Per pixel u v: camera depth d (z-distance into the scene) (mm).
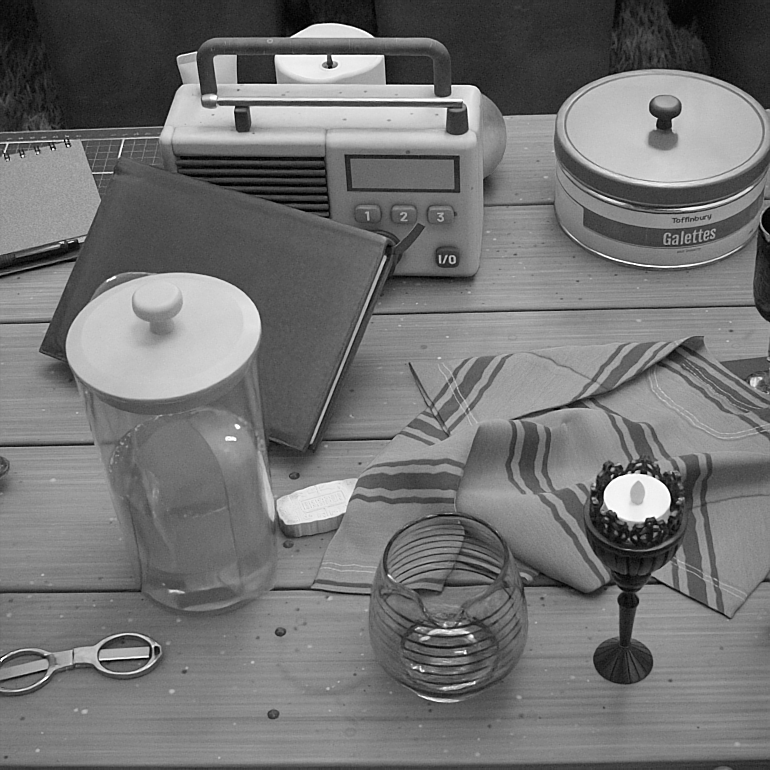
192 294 887
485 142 1232
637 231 1168
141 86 2645
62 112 2838
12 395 1121
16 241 1233
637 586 863
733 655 922
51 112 2826
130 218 1120
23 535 1021
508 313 1160
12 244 1231
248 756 888
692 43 2842
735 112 1204
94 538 1016
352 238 1056
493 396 1087
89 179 1285
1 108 2830
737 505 1001
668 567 971
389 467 1004
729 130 1186
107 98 2661
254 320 872
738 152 1164
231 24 2564
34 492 1050
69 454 1075
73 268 1129
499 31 2556
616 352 1105
